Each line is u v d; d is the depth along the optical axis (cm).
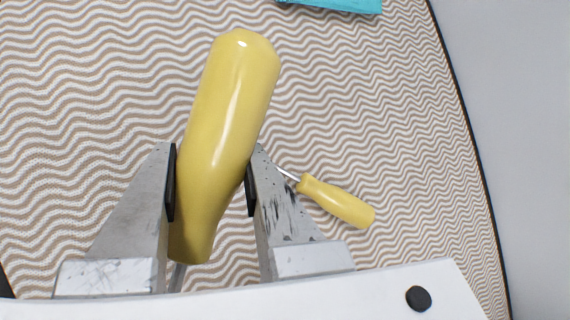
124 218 8.4
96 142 22.4
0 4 18.9
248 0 29.4
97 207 22.0
